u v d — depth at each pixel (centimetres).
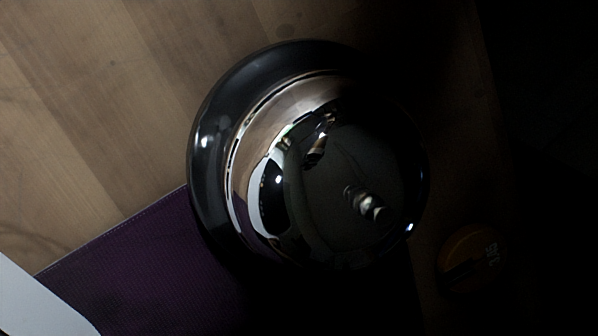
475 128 28.7
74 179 22.6
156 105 22.6
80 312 24.7
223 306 27.3
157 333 26.6
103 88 21.6
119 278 24.8
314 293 28.9
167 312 26.3
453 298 33.0
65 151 22.0
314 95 20.1
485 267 31.6
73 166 22.3
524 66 97.9
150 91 22.3
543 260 173.5
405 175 20.5
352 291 29.8
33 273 23.5
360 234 20.4
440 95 27.1
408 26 25.1
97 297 24.8
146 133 22.9
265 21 22.8
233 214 21.6
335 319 30.1
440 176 29.1
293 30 23.3
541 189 99.6
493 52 105.3
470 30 26.3
